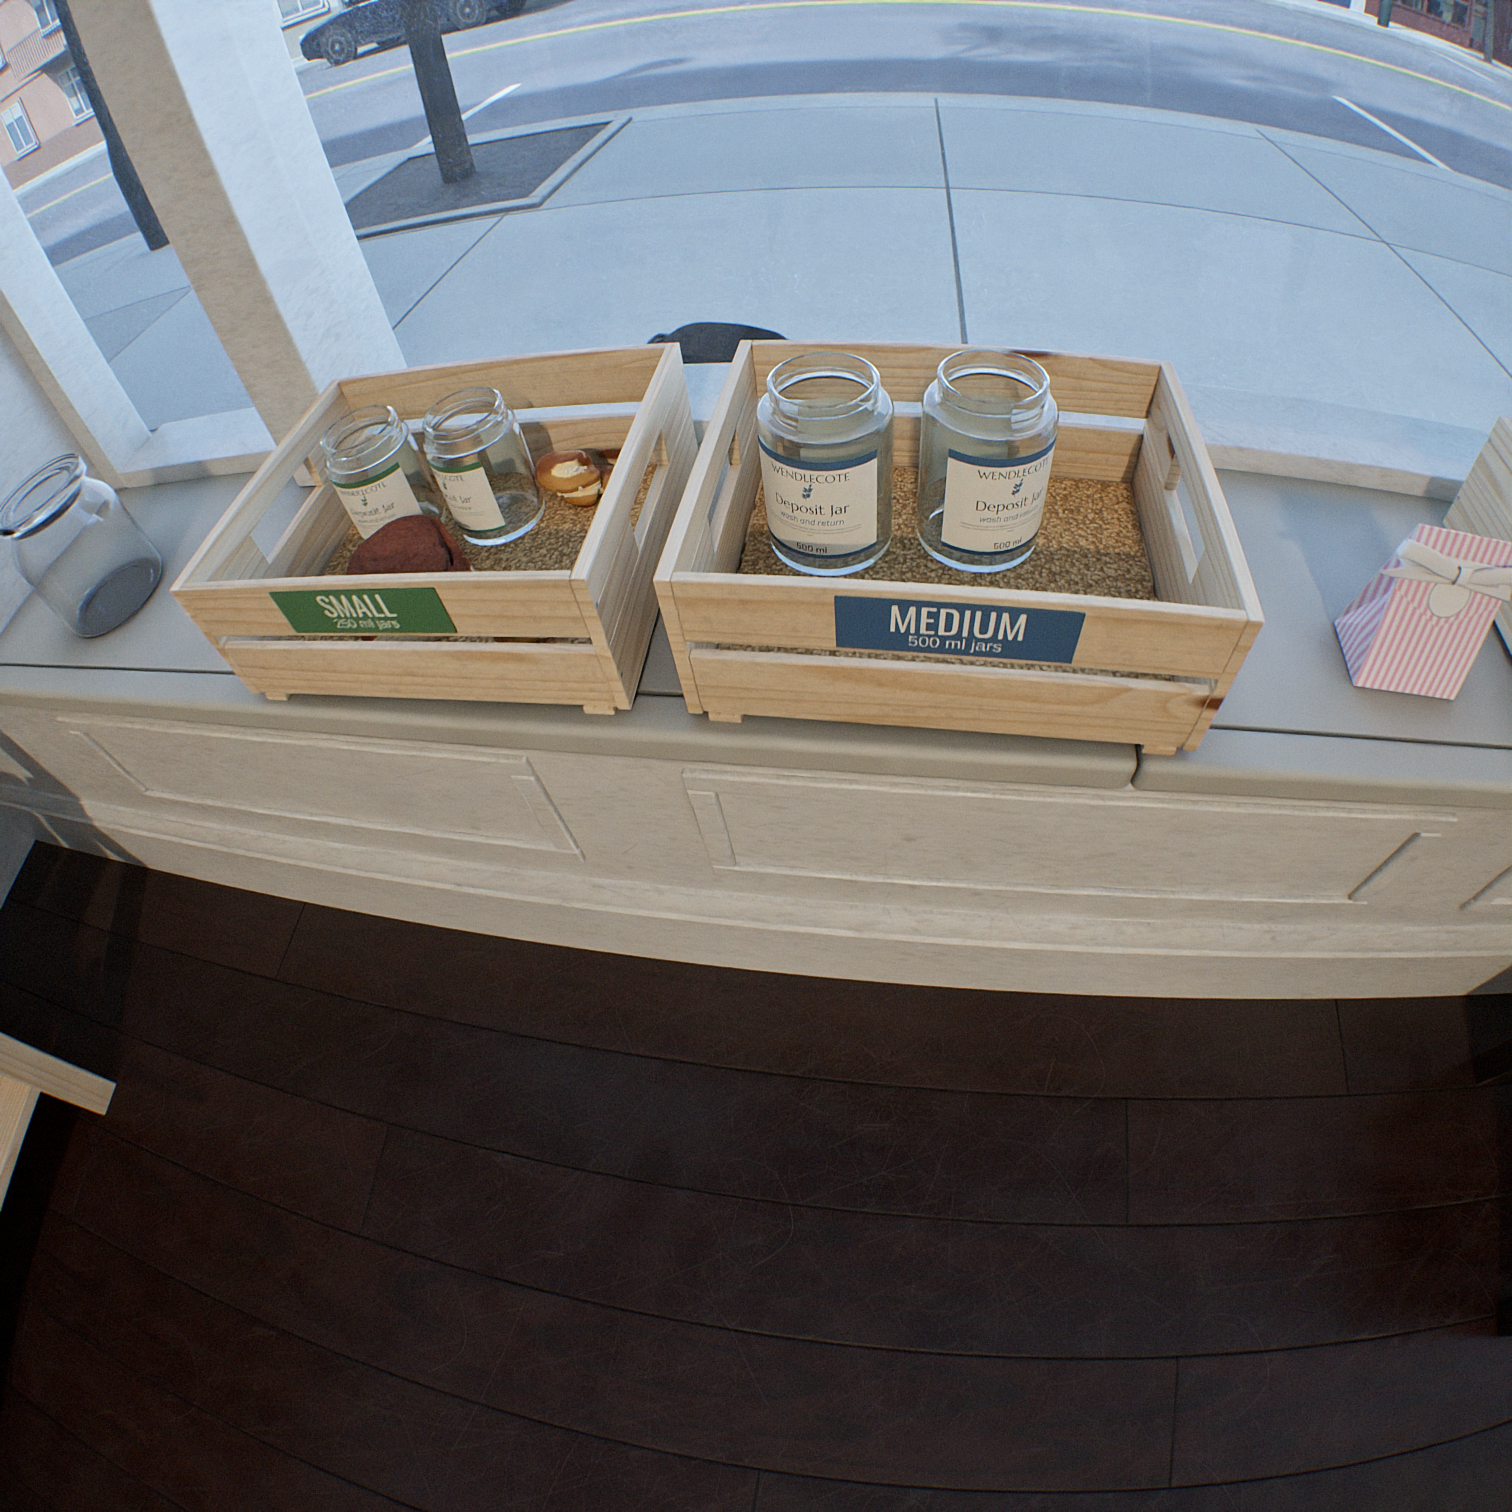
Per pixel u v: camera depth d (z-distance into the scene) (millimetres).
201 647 580
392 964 891
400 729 521
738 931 768
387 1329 649
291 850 823
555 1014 843
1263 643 481
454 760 600
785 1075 786
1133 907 659
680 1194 723
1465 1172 612
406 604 429
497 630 442
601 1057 811
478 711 508
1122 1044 763
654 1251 691
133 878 991
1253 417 594
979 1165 712
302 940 917
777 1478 557
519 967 879
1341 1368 533
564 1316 657
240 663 502
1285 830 530
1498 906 570
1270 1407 528
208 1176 743
